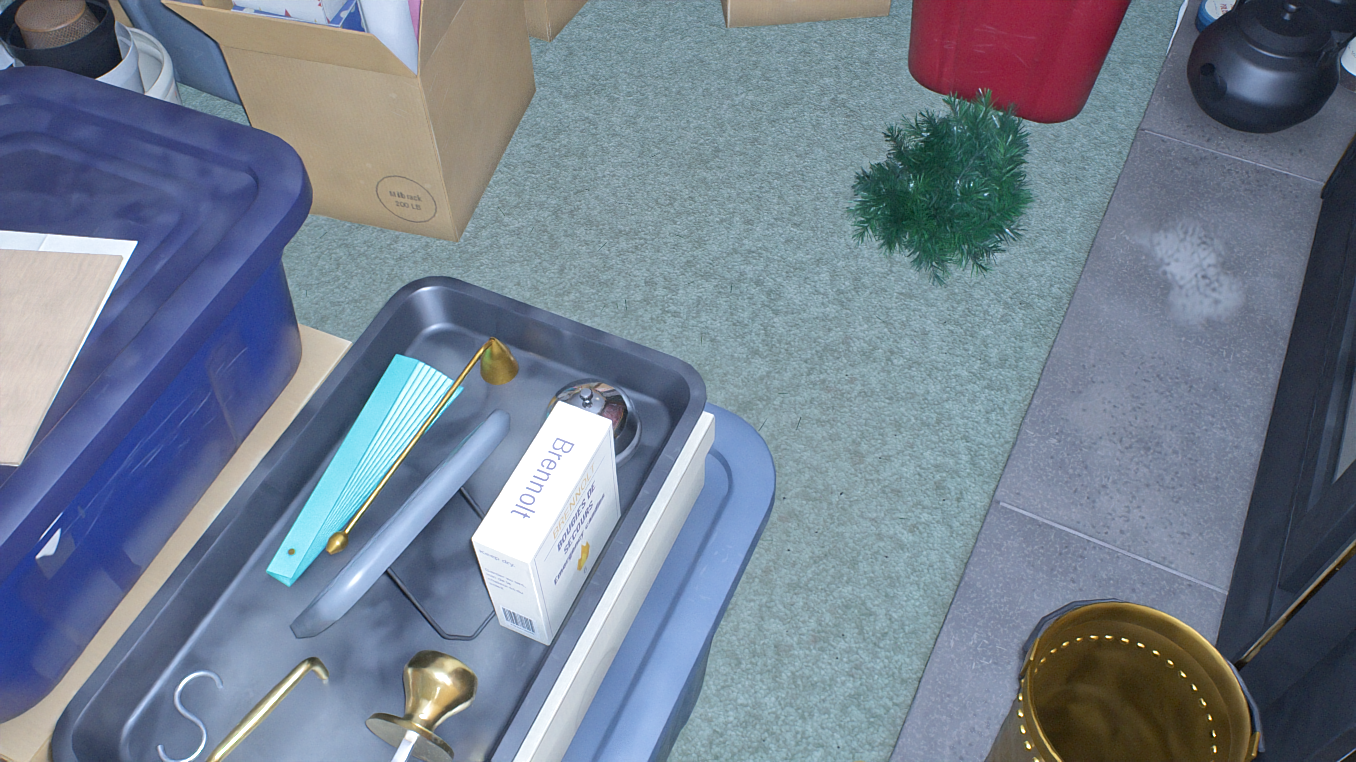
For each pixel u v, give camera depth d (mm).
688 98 2008
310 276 1770
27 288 987
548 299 1737
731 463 1067
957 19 1872
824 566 1467
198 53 1924
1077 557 1210
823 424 1597
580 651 855
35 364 938
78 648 1006
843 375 1647
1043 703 944
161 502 1046
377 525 915
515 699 828
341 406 958
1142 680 875
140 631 824
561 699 833
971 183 1698
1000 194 1763
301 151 1731
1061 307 1718
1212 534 1225
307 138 1705
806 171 1896
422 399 978
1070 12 1762
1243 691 787
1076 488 1261
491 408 981
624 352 971
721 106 1994
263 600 877
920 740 1097
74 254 1010
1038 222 1823
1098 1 1731
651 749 910
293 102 1651
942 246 1729
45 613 949
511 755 769
